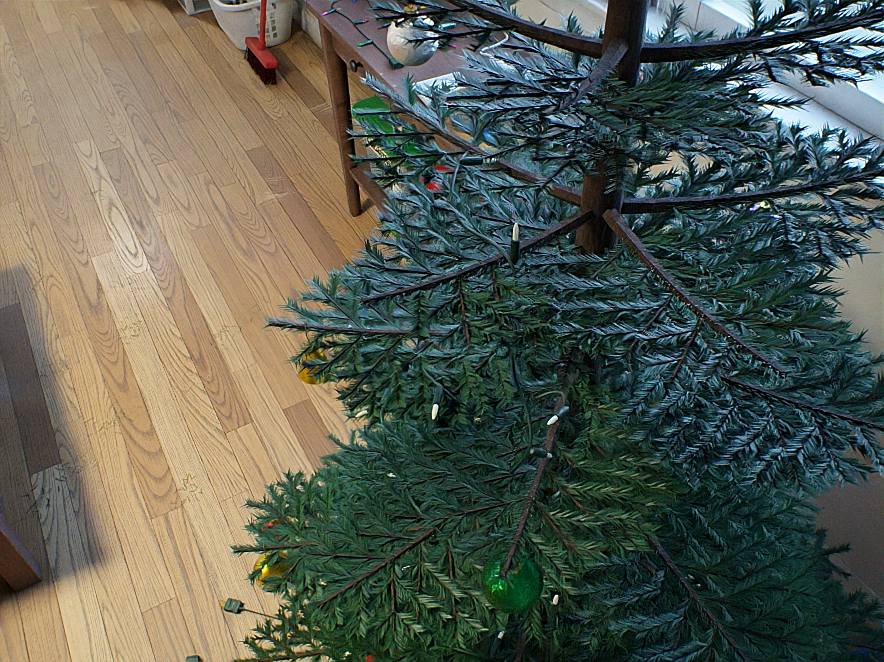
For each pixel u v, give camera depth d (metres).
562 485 0.808
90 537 2.043
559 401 0.898
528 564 0.774
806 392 0.844
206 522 2.060
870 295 1.472
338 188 3.007
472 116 0.945
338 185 3.020
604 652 1.057
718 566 0.940
